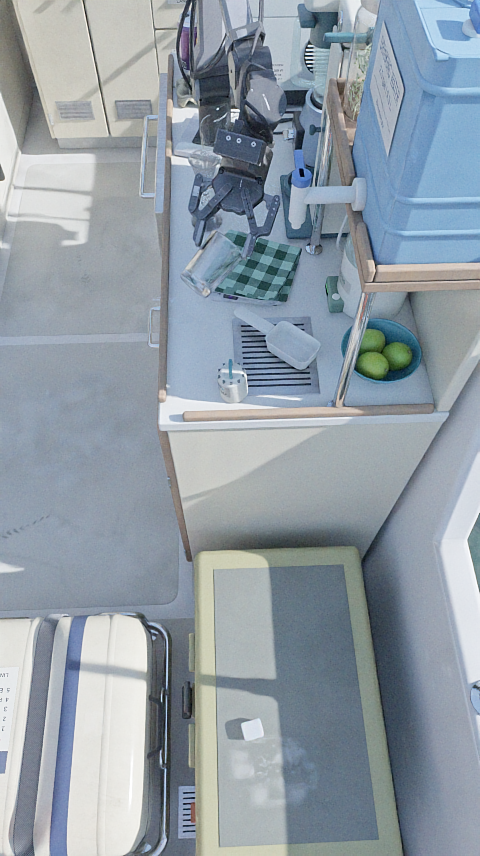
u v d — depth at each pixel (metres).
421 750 1.298
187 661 1.669
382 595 1.585
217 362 1.068
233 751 1.187
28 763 1.213
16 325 2.255
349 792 1.154
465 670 1.062
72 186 2.641
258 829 1.124
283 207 1.245
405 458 1.164
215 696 1.238
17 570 1.794
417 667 1.308
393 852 1.109
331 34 0.866
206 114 1.286
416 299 1.097
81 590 1.765
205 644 1.288
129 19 2.253
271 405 1.024
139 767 1.231
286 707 1.227
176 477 1.201
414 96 0.573
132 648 1.334
